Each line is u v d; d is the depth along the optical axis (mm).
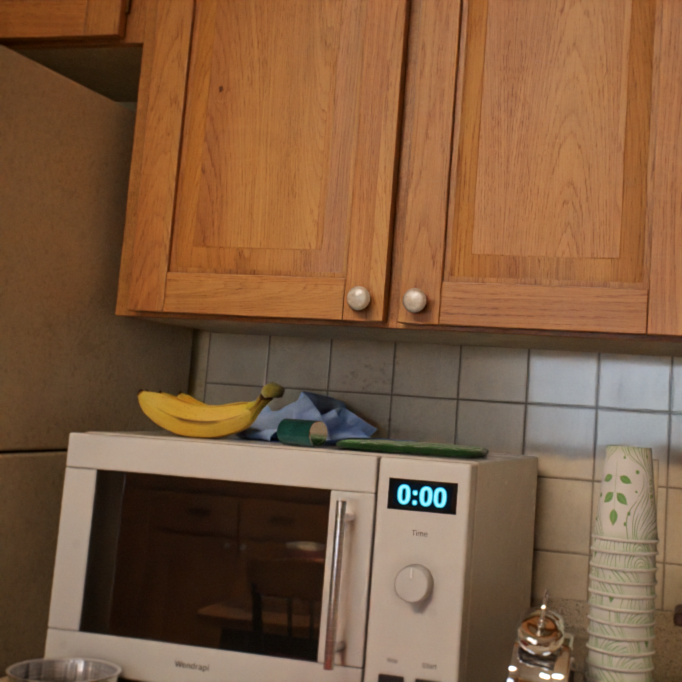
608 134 1462
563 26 1498
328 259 1544
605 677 1336
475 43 1531
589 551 1716
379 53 1562
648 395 1724
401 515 1349
